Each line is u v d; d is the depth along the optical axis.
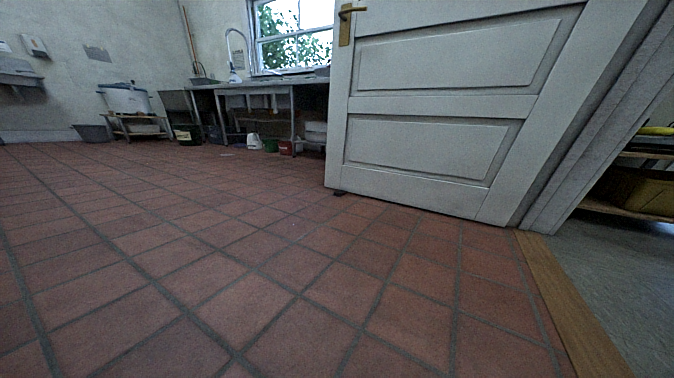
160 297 0.449
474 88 0.716
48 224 0.704
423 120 0.836
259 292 0.475
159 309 0.422
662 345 0.403
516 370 0.348
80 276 0.494
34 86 1.982
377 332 0.399
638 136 0.733
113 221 0.745
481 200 0.837
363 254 0.633
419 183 0.938
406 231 0.783
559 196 0.746
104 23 2.414
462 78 0.717
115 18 2.469
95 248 0.596
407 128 0.874
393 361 0.351
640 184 0.813
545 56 0.606
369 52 0.829
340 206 0.982
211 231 0.714
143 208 0.857
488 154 0.768
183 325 0.392
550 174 0.734
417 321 0.425
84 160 1.594
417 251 0.662
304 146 2.766
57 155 1.711
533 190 0.777
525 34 0.604
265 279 0.515
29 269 0.507
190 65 3.233
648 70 0.549
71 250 0.582
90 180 1.157
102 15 2.384
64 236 0.644
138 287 0.472
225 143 2.658
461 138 0.790
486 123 0.738
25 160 1.504
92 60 2.429
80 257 0.557
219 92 2.302
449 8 0.658
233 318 0.411
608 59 0.546
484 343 0.389
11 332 0.365
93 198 0.927
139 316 0.405
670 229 0.922
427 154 0.876
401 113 0.856
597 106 0.617
